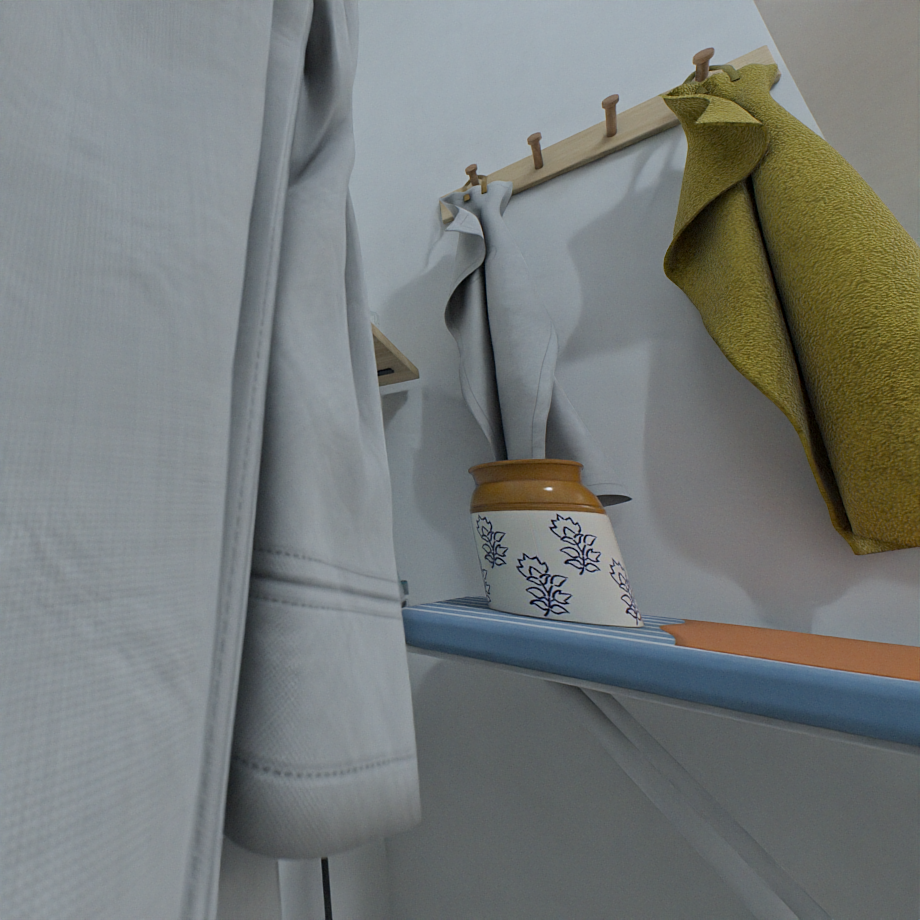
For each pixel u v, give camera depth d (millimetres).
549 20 893
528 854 598
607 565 432
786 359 520
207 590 92
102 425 86
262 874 142
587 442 625
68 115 113
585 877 566
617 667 332
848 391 481
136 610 80
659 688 319
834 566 517
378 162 1054
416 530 769
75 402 85
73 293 93
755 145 577
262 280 152
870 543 496
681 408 617
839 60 1551
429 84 1026
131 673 77
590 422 668
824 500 532
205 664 88
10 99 103
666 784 378
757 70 618
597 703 480
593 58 821
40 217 97
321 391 161
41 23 115
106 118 122
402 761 140
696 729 542
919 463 442
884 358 464
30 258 92
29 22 112
